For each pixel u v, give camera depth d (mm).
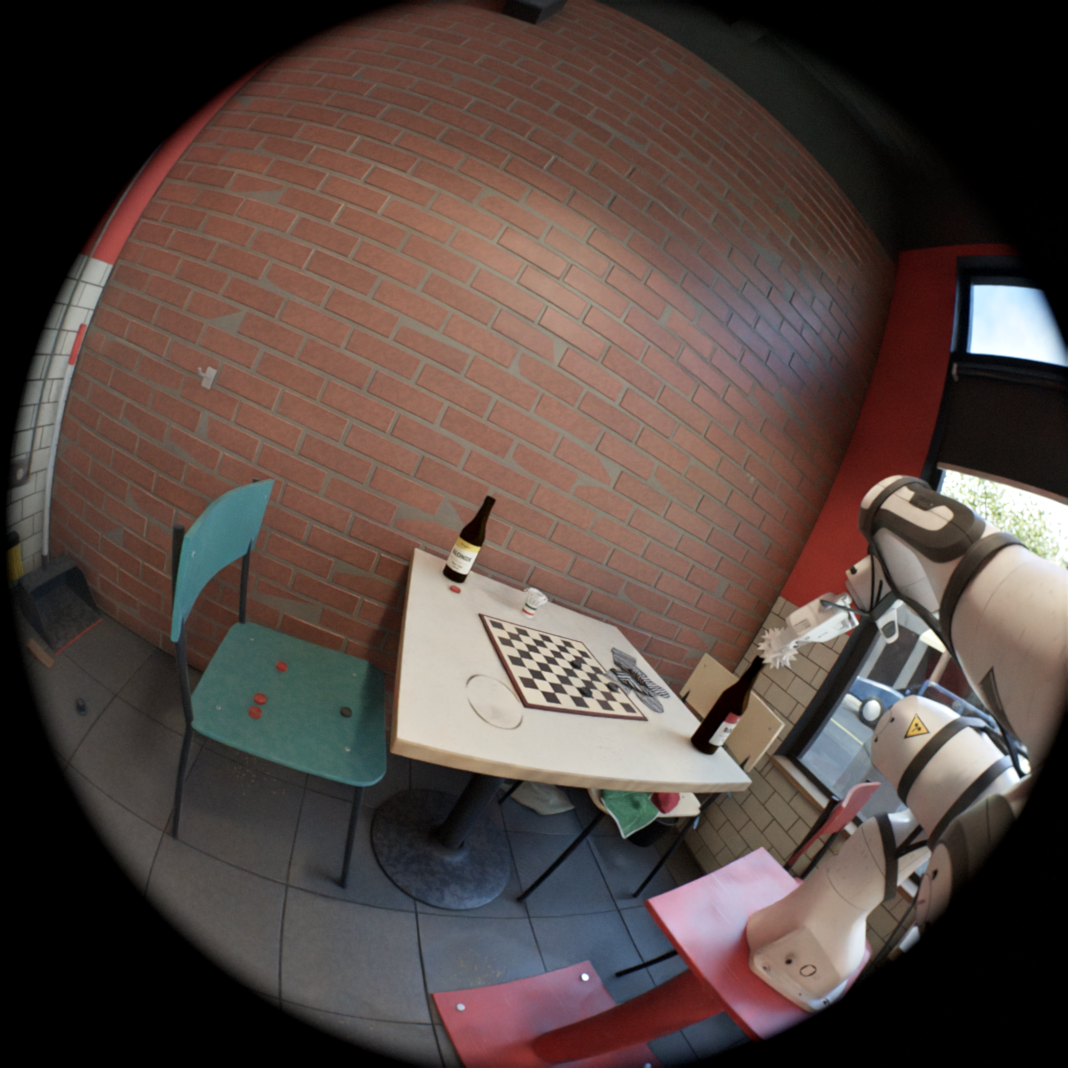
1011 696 105
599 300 1034
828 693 1234
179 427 795
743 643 1561
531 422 1080
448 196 838
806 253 1164
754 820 1156
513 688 634
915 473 1121
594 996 566
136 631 863
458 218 868
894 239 1281
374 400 950
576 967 658
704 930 321
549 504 1157
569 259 980
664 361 1135
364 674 873
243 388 832
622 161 915
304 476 945
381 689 858
